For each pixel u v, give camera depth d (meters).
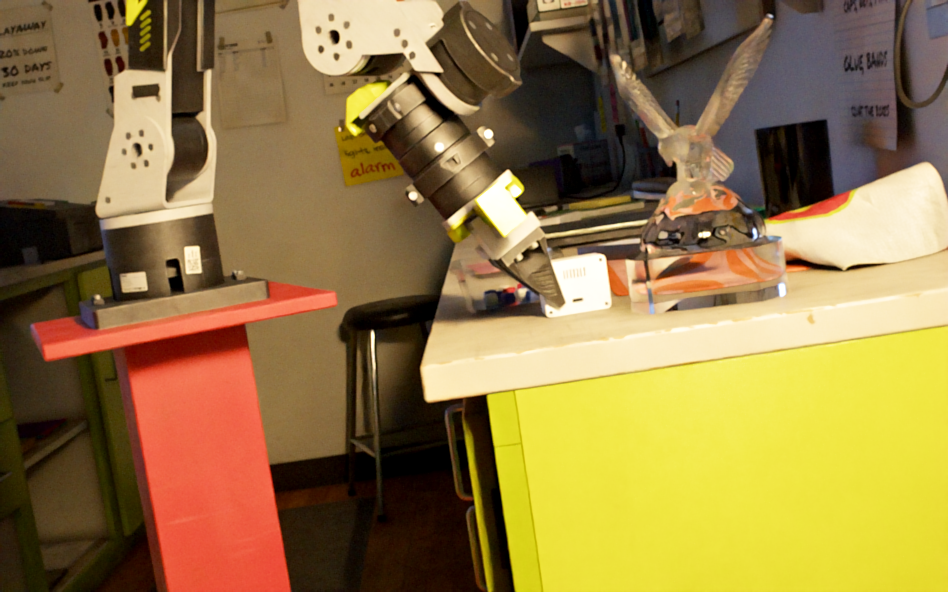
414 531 3.551
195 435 1.007
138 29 0.973
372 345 3.732
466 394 0.793
